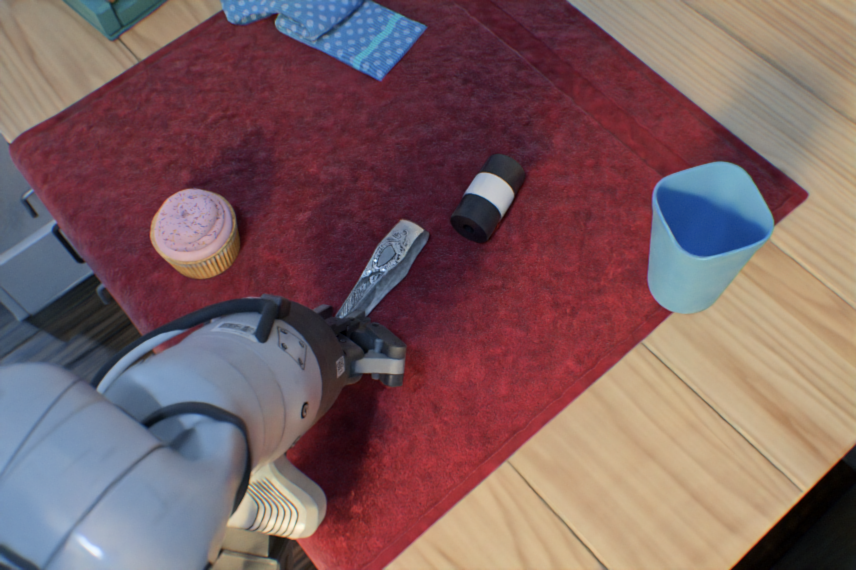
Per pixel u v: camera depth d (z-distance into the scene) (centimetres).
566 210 68.4
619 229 67.4
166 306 66.5
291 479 46.6
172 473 30.1
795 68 73.8
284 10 74.8
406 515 58.6
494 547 57.7
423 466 60.0
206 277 67.3
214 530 30.3
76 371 140.5
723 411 61.0
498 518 58.5
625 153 70.5
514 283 65.8
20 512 27.8
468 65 75.4
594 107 72.7
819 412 60.6
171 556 28.6
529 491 59.2
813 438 59.8
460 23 77.7
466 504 59.1
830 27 75.6
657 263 60.3
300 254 68.0
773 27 75.9
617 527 57.9
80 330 143.8
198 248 63.8
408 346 64.0
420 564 57.5
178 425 36.3
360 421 61.7
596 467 59.7
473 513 58.8
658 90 73.1
